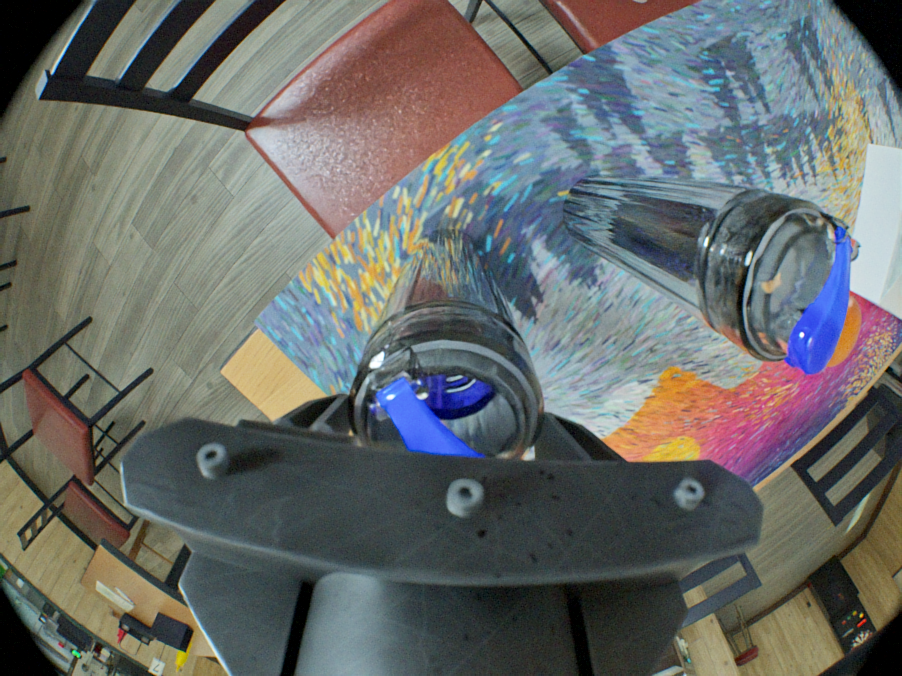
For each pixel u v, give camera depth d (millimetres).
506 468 53
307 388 370
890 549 2188
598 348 356
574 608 63
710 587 2440
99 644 1580
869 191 241
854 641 1872
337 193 531
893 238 215
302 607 58
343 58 428
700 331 350
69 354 1143
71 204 835
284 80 779
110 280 1005
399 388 96
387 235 299
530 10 710
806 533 2291
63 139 699
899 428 742
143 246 964
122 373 1201
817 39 171
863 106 197
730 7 182
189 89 296
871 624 1816
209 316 1105
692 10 192
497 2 699
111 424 1309
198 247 989
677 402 394
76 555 1801
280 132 476
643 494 50
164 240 964
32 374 702
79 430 776
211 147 845
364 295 323
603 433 409
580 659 54
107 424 1343
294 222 981
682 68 225
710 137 254
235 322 1120
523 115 255
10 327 1037
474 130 260
